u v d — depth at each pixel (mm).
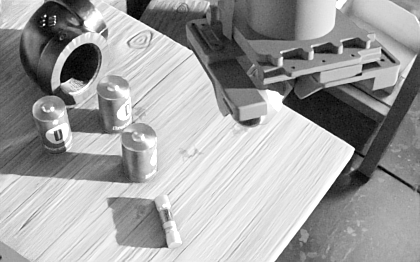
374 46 324
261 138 581
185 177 546
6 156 545
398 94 1189
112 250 494
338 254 1333
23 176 533
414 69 1113
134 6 1453
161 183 540
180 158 559
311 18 312
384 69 326
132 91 608
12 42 643
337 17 342
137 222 513
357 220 1394
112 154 556
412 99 1171
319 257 1325
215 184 544
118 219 513
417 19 1466
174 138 574
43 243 492
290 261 1315
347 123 1586
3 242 488
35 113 508
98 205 520
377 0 1379
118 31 664
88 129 573
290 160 567
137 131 500
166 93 609
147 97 604
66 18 563
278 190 545
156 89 612
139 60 637
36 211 511
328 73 315
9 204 513
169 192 535
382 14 1397
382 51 343
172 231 496
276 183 549
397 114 1230
